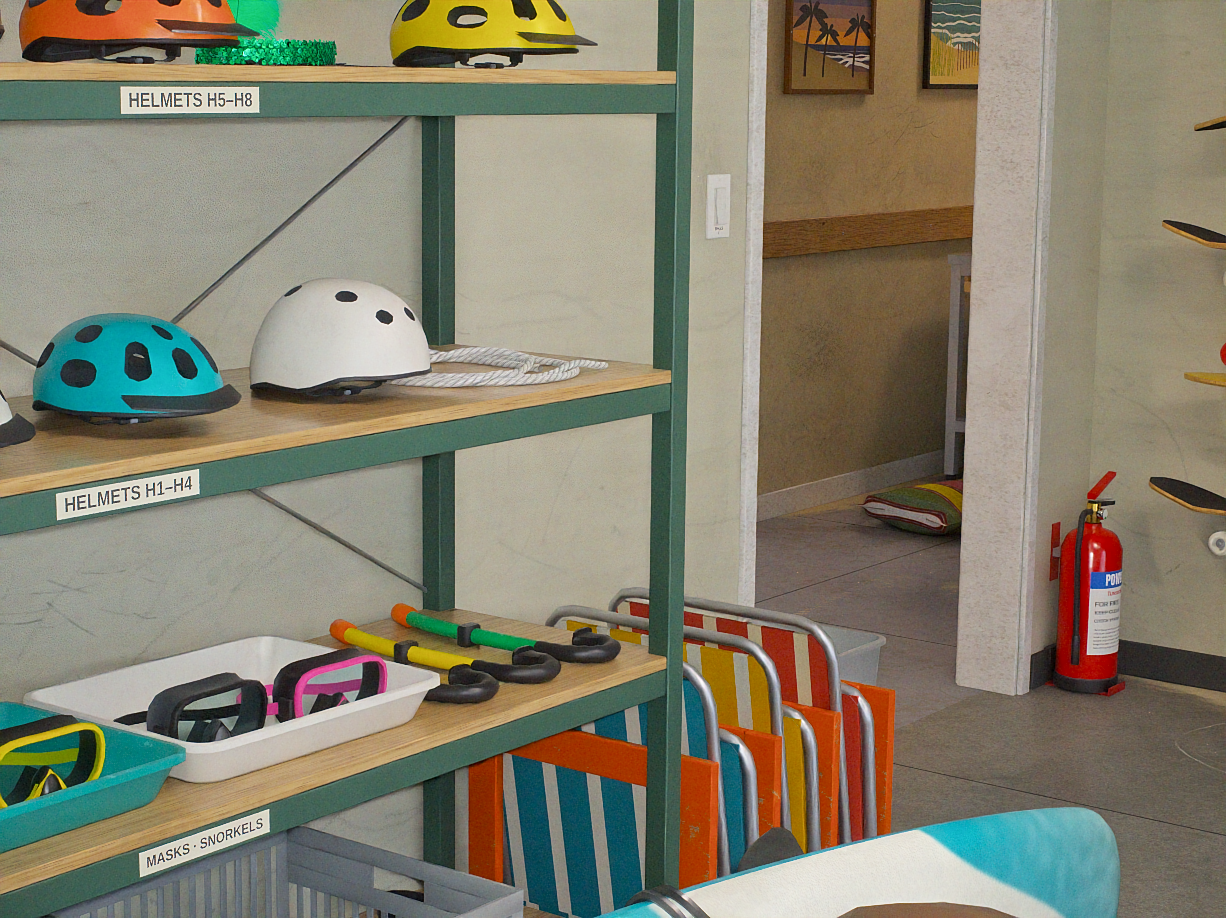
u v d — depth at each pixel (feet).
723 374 13.834
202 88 8.070
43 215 9.584
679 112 10.381
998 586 17.492
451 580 11.706
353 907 10.757
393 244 11.344
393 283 11.376
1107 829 5.890
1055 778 15.466
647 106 10.202
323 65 9.225
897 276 26.190
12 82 7.411
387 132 11.093
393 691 9.413
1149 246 17.649
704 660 11.784
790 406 24.647
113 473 7.940
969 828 5.359
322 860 10.841
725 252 13.706
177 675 9.914
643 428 13.229
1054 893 5.653
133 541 10.188
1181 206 17.448
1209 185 17.290
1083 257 17.674
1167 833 14.354
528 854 12.203
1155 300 17.675
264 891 11.114
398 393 9.708
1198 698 17.508
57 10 8.382
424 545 11.667
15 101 7.428
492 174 11.894
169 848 8.350
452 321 11.488
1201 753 16.078
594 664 10.652
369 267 11.223
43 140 9.540
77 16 8.332
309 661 9.517
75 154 9.684
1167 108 17.416
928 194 26.559
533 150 12.142
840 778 12.190
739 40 13.577
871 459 26.175
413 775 9.416
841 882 4.858
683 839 11.252
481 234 11.876
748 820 11.342
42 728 8.516
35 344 9.626
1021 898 5.509
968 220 27.260
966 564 17.638
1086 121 17.454
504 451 12.227
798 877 4.756
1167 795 15.121
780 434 24.548
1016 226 17.012
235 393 8.673
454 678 10.173
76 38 8.339
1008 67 16.885
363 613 11.468
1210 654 17.752
